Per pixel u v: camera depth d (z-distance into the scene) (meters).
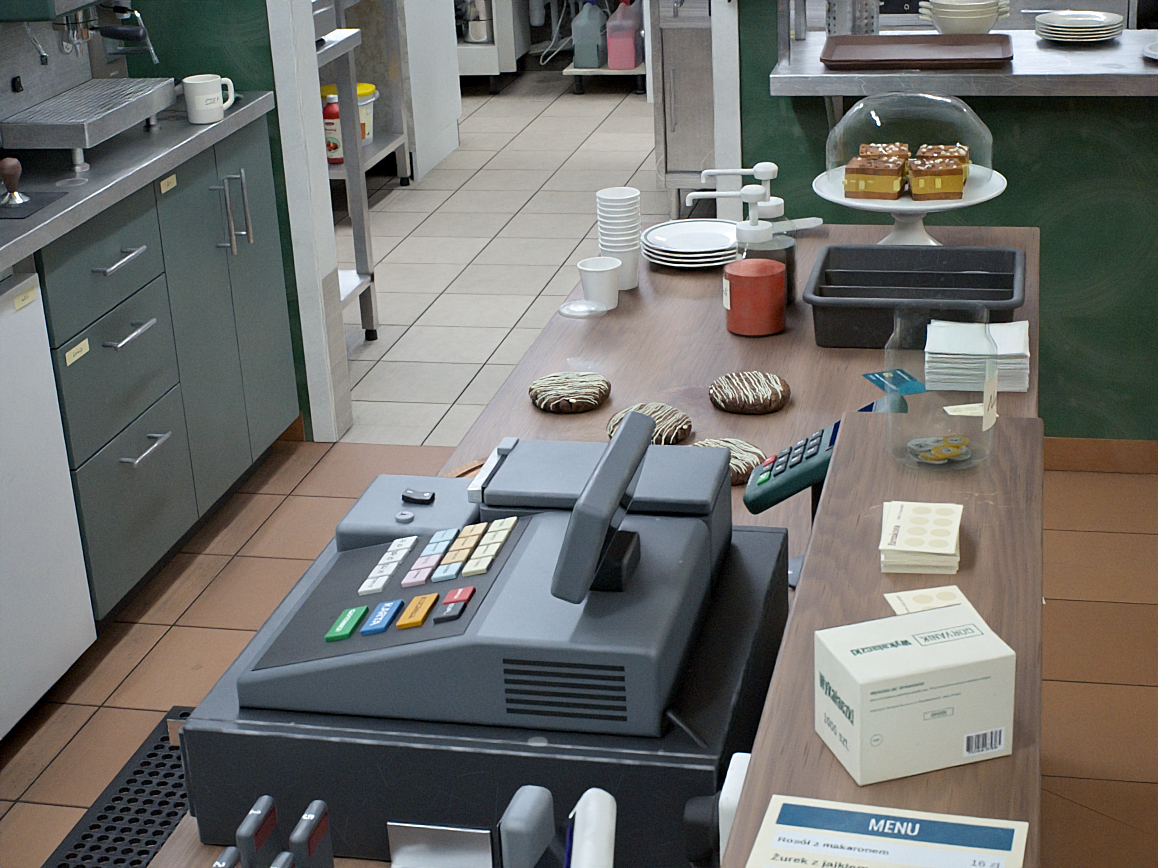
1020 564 1.393
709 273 2.802
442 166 7.399
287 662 1.444
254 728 1.428
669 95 6.224
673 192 6.343
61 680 3.674
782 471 1.799
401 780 1.409
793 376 2.381
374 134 7.077
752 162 4.259
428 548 1.575
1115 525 4.074
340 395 4.763
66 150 3.900
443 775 1.399
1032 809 1.097
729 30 4.149
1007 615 1.320
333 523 4.300
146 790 3.268
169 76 4.495
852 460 1.590
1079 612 3.716
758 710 1.556
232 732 1.428
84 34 3.787
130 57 4.499
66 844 3.127
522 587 1.457
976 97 4.095
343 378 4.780
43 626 3.468
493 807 1.400
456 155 7.559
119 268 3.700
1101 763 3.207
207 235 4.094
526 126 7.984
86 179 3.650
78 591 3.595
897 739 1.123
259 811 1.284
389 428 4.830
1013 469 1.555
